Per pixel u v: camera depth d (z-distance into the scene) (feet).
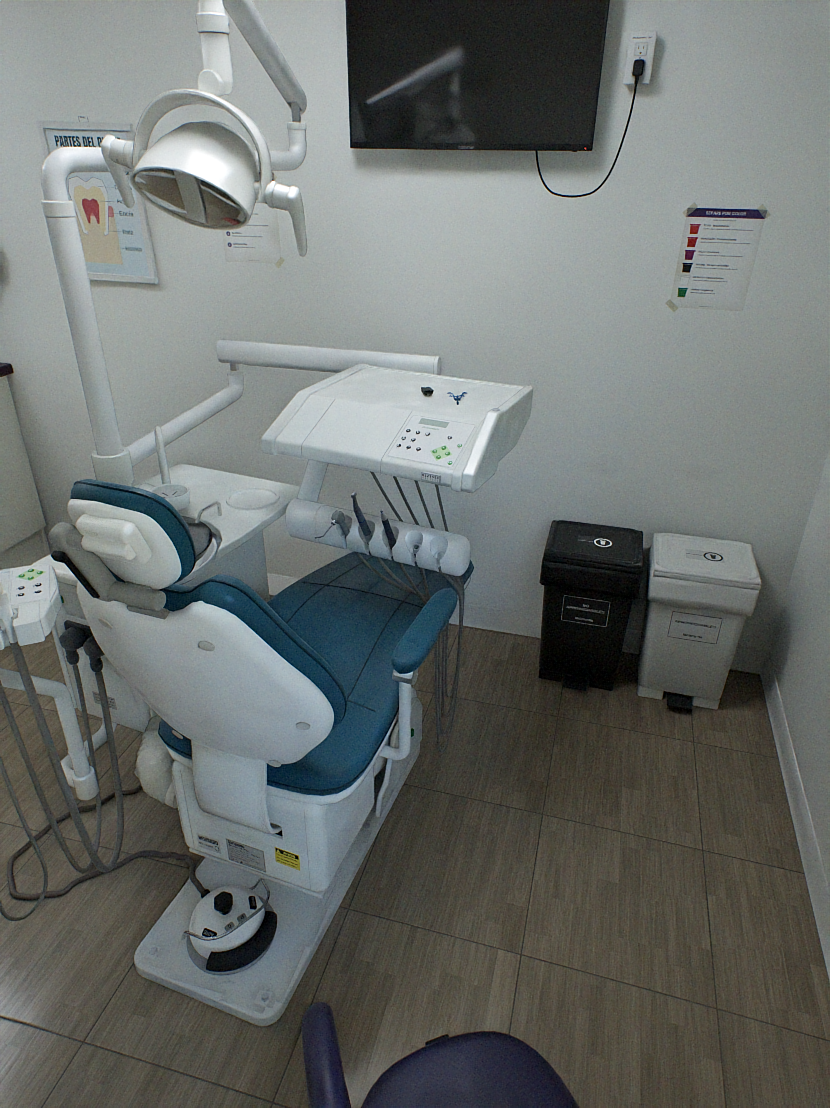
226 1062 5.344
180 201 4.739
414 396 6.458
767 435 8.020
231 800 5.142
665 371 7.991
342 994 5.756
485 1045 3.965
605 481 8.727
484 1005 5.696
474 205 7.741
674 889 6.597
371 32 7.050
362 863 6.782
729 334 7.665
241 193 4.559
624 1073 5.313
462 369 8.564
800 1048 5.490
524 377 8.417
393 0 6.892
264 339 9.047
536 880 6.649
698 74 6.776
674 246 7.433
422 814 7.280
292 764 5.141
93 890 6.534
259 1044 5.446
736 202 7.134
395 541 6.165
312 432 6.117
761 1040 5.528
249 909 5.995
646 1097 5.188
